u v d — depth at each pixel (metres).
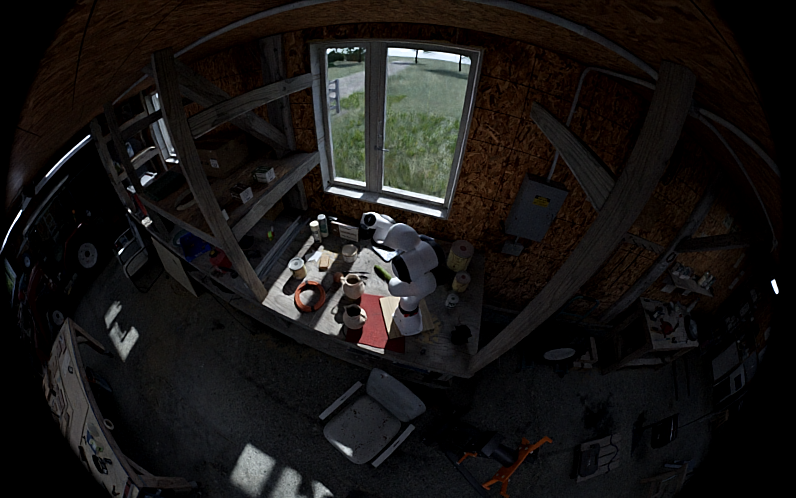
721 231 0.666
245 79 1.423
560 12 0.260
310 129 1.612
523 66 0.949
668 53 0.118
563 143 0.677
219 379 1.647
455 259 1.625
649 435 0.787
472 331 1.359
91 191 3.615
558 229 1.526
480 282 1.646
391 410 1.357
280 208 2.081
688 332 1.014
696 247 0.780
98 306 1.580
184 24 0.268
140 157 2.051
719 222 0.659
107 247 2.497
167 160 2.586
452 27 0.929
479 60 1.009
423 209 1.848
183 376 1.525
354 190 1.993
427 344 1.295
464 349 1.270
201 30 0.398
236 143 1.400
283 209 2.131
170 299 2.172
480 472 1.201
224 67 1.367
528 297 2.124
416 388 1.877
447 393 1.836
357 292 1.431
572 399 1.601
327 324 1.354
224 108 0.789
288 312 1.383
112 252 2.449
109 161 1.366
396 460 1.342
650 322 1.319
